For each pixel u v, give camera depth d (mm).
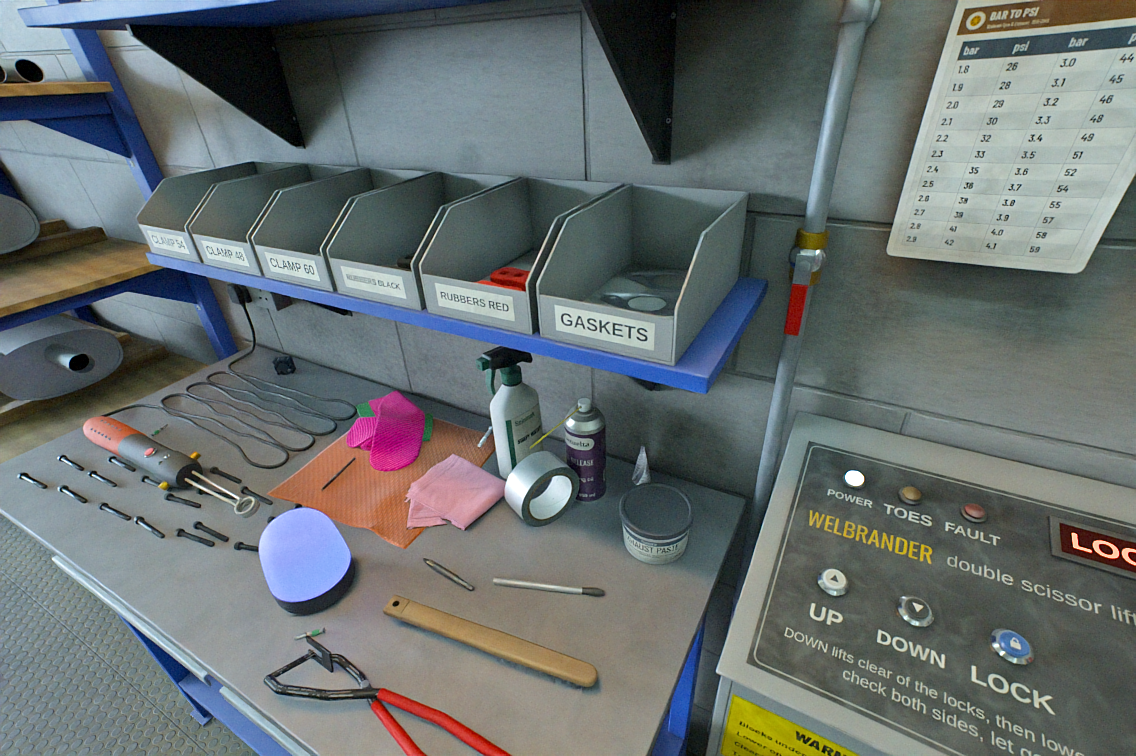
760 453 819
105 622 1786
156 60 1072
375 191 750
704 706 1232
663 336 506
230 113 1041
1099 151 464
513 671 650
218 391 1248
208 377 1296
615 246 692
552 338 575
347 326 1196
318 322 1246
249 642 701
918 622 524
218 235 873
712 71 600
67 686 1613
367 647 686
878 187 576
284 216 797
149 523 896
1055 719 465
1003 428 632
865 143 563
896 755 464
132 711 1535
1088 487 603
